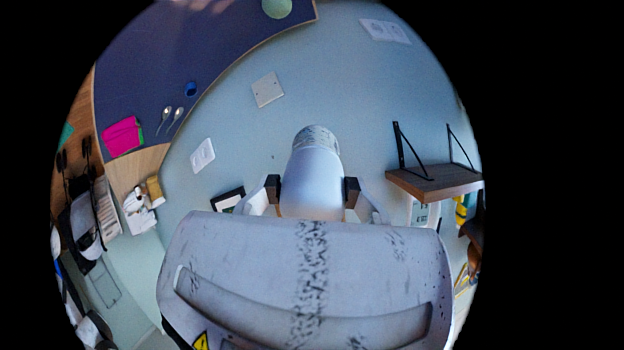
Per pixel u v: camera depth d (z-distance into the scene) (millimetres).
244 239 60
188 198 613
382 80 112
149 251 1438
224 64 210
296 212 86
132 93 95
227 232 65
